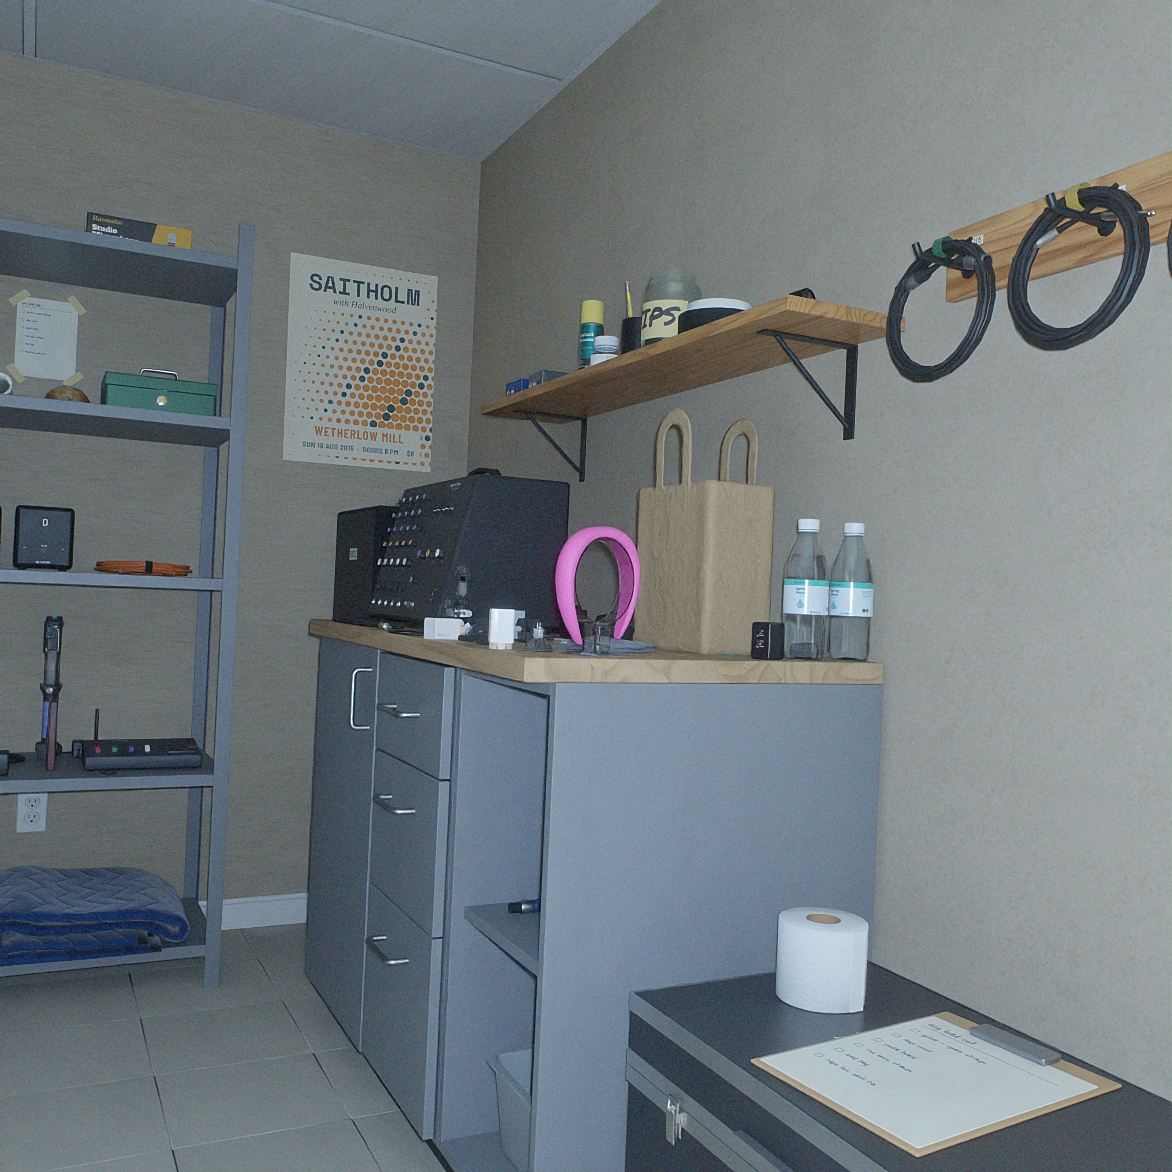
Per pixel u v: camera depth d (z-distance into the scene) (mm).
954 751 1549
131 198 2921
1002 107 1523
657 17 2409
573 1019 1437
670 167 2329
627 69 2524
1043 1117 1106
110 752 2621
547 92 2870
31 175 2816
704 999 1390
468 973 1737
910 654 1635
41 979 2616
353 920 2143
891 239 1711
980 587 1520
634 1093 1386
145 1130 1928
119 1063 2188
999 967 1462
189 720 3001
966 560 1545
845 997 1362
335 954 2251
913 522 1641
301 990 2621
